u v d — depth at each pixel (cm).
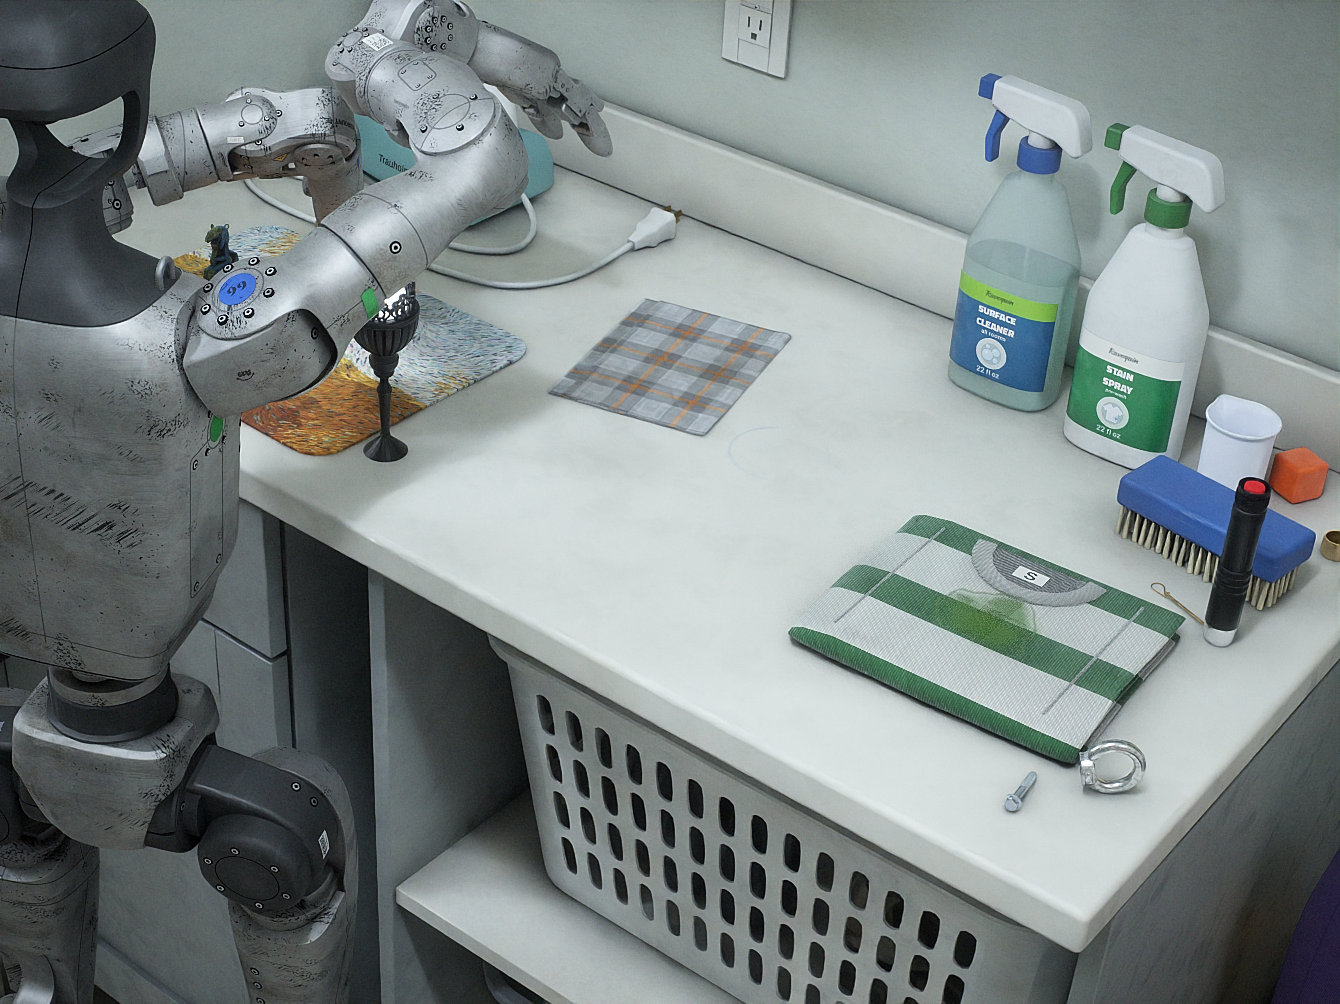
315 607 175.7
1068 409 169.4
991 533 158.7
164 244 190.5
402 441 164.9
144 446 135.0
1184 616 151.1
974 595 148.5
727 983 172.1
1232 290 169.7
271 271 134.1
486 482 160.7
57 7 124.7
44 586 143.8
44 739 153.6
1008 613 146.4
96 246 134.0
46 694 157.3
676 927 178.8
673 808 164.0
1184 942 147.7
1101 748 132.4
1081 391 167.1
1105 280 162.3
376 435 165.4
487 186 138.2
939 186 183.5
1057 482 165.2
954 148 180.9
